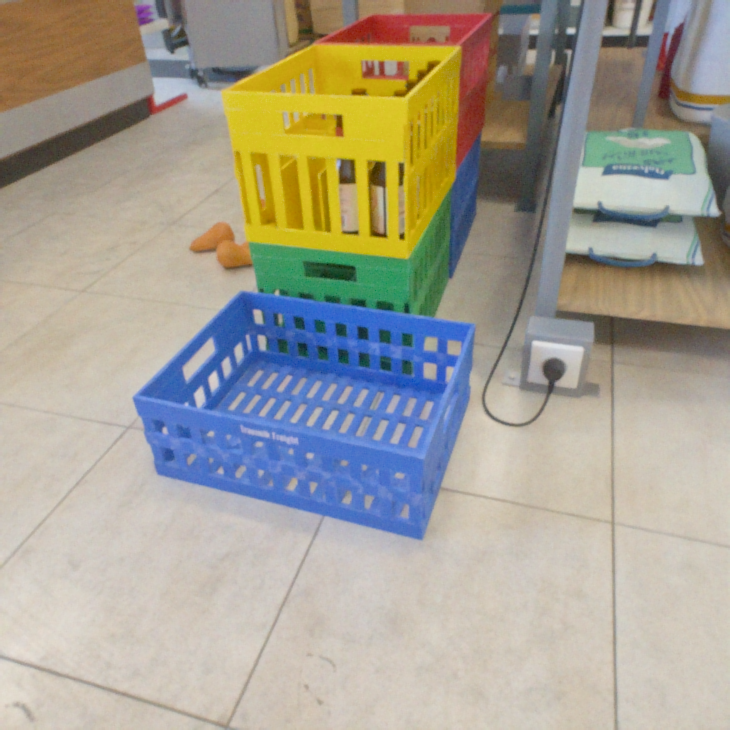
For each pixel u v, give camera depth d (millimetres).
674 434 1047
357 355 1167
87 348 1332
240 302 1173
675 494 944
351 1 1642
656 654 751
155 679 751
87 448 1081
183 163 2291
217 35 3102
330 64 1290
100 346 1336
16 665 775
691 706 704
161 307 1458
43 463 1056
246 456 918
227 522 936
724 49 1442
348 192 1035
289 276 1149
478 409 1118
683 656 748
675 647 757
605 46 3472
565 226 1052
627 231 1192
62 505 979
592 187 1162
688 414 1085
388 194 1001
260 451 1046
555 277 1108
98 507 972
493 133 1789
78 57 2339
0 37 2028
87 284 1564
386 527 903
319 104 953
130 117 2689
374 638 779
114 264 1648
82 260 1674
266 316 1187
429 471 855
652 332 1290
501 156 2204
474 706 710
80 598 845
